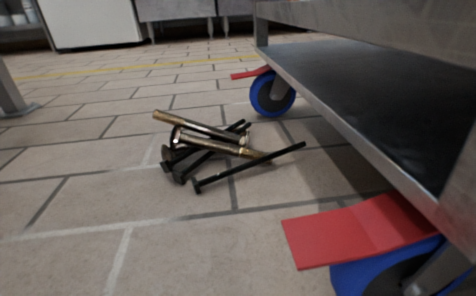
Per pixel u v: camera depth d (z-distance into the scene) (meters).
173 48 1.526
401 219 0.144
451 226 0.100
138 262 0.251
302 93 0.260
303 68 0.319
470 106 0.188
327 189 0.328
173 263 0.247
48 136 0.529
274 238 0.266
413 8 0.107
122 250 0.264
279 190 0.332
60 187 0.368
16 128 0.580
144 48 1.619
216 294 0.218
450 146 0.142
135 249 0.265
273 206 0.307
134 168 0.400
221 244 0.264
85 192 0.354
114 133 0.519
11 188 0.374
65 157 0.445
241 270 0.236
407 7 0.111
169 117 0.394
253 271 0.235
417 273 0.151
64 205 0.333
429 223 0.136
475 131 0.086
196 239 0.271
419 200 0.116
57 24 1.544
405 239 0.135
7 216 0.321
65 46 1.613
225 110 0.589
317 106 0.224
